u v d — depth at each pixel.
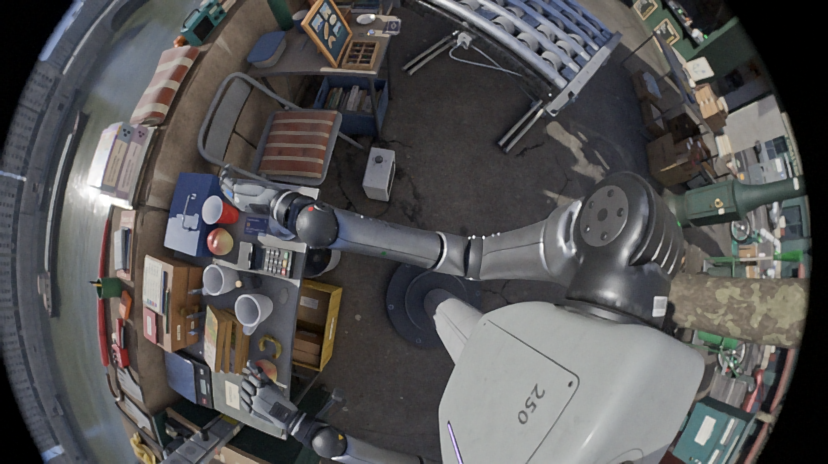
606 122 1.474
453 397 0.320
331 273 1.419
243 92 0.789
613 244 0.161
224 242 0.624
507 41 0.724
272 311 0.677
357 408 1.391
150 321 0.507
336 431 0.418
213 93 0.703
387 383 1.398
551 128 1.462
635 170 1.462
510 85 1.472
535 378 0.180
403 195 1.437
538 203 1.441
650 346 0.098
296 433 0.391
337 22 0.679
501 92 1.469
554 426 0.129
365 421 1.387
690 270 1.438
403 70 1.461
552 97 0.793
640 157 1.468
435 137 1.451
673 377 0.091
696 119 1.525
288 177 0.978
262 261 0.654
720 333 0.623
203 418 0.691
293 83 1.281
